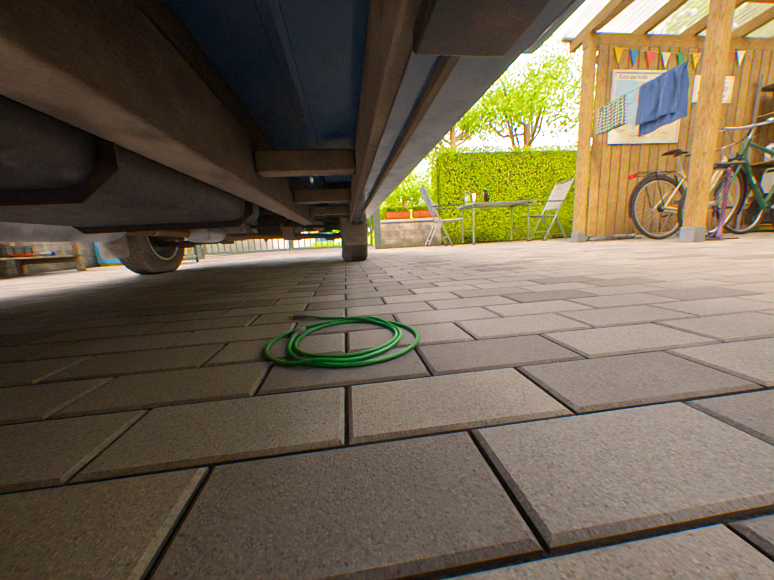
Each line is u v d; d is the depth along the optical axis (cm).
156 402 31.3
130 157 44.0
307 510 17.5
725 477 18.2
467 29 17.3
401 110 31.0
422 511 17.0
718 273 90.9
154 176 49.6
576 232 372.0
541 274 110.6
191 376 37.3
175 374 38.2
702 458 19.7
